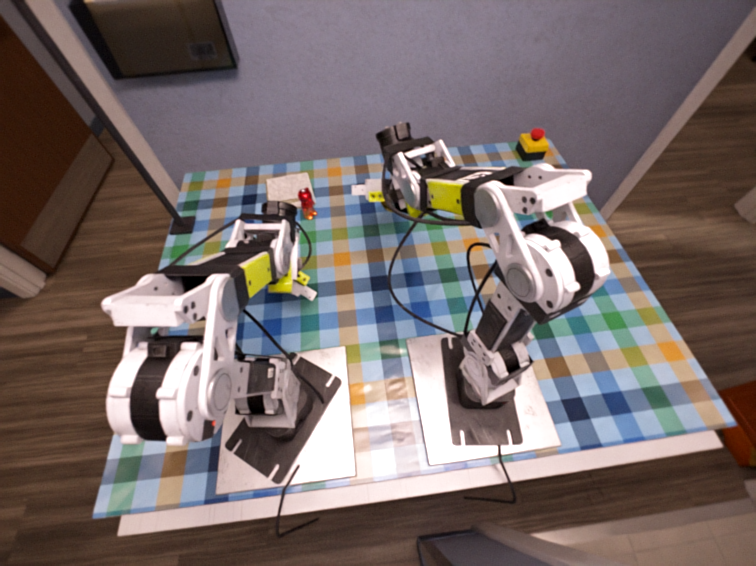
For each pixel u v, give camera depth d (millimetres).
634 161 1415
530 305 345
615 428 617
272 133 1127
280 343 724
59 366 1514
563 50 1001
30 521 1193
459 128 1191
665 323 730
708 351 1488
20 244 1616
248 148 1164
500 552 772
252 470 578
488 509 1192
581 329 727
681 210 1957
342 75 995
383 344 718
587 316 743
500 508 1193
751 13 955
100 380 1476
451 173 458
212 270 320
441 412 624
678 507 1178
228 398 302
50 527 1183
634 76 1093
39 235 1718
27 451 1321
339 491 576
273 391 450
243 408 479
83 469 1284
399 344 717
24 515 1203
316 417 614
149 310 248
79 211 1983
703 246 1810
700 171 2141
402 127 528
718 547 1112
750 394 1176
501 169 376
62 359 1532
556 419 629
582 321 737
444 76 1031
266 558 1129
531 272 314
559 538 1138
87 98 602
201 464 600
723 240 1830
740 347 1494
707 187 2059
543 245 304
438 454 586
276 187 981
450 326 737
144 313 249
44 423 1379
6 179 1568
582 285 309
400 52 959
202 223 920
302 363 670
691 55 1051
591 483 1227
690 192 2038
